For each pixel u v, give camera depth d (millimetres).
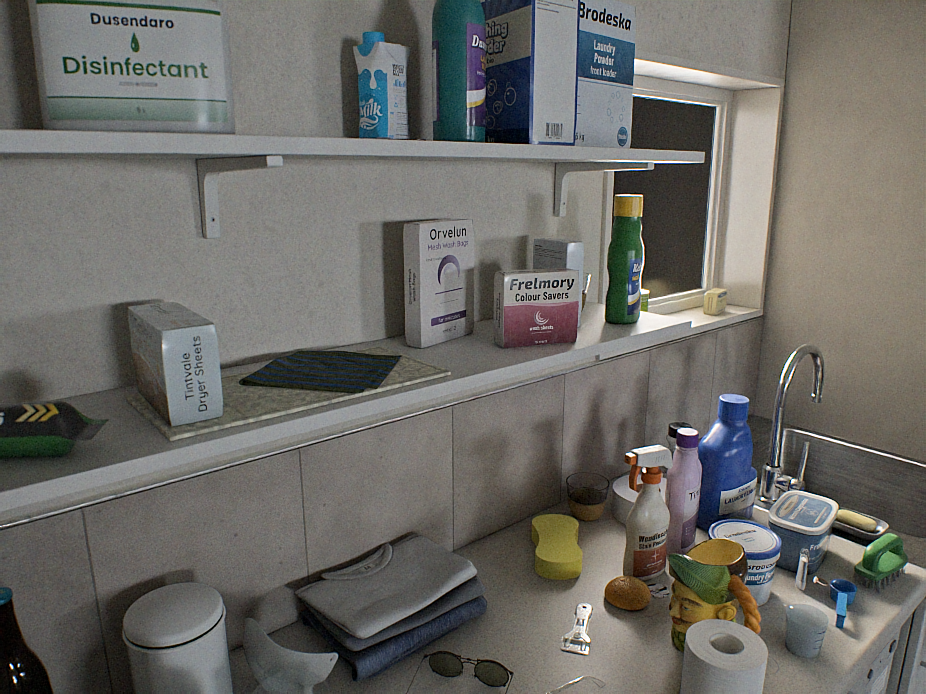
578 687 955
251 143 662
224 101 700
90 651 886
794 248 1875
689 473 1244
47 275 785
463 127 896
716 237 1973
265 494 1015
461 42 870
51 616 846
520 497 1401
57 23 622
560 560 1208
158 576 929
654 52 1437
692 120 1836
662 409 1697
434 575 1078
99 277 822
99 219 811
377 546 1176
